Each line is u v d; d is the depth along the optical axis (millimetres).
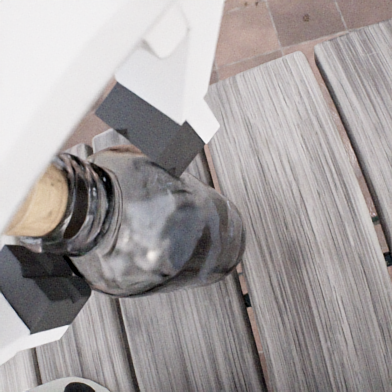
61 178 58
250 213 141
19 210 51
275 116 145
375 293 118
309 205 134
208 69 55
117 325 155
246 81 153
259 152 145
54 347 162
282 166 140
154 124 62
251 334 139
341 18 895
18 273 65
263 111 148
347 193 129
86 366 153
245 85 153
